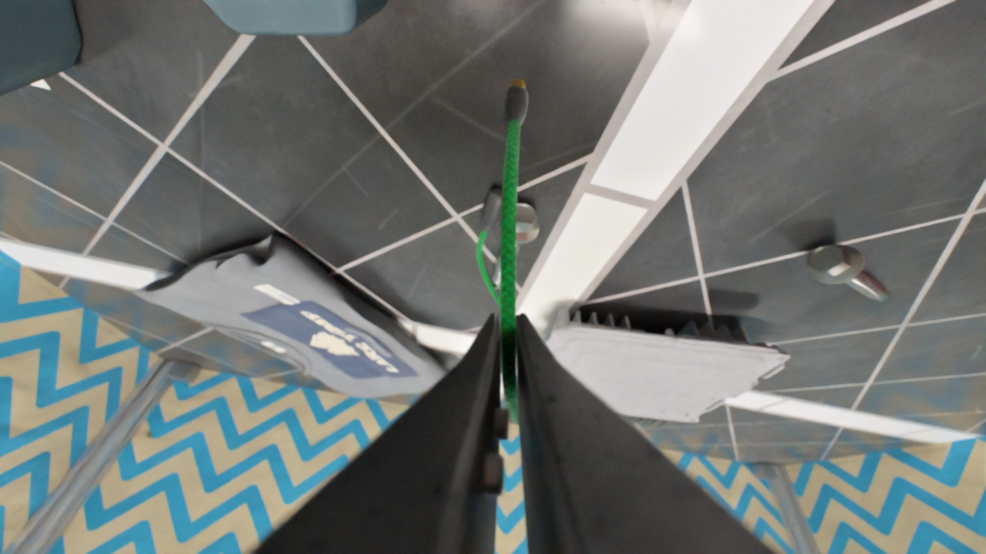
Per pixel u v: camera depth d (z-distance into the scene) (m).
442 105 0.168
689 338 0.267
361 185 0.214
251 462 0.513
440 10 0.137
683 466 0.664
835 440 0.520
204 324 0.372
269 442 0.534
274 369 0.532
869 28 0.126
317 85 0.166
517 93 0.103
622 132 0.169
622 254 0.239
